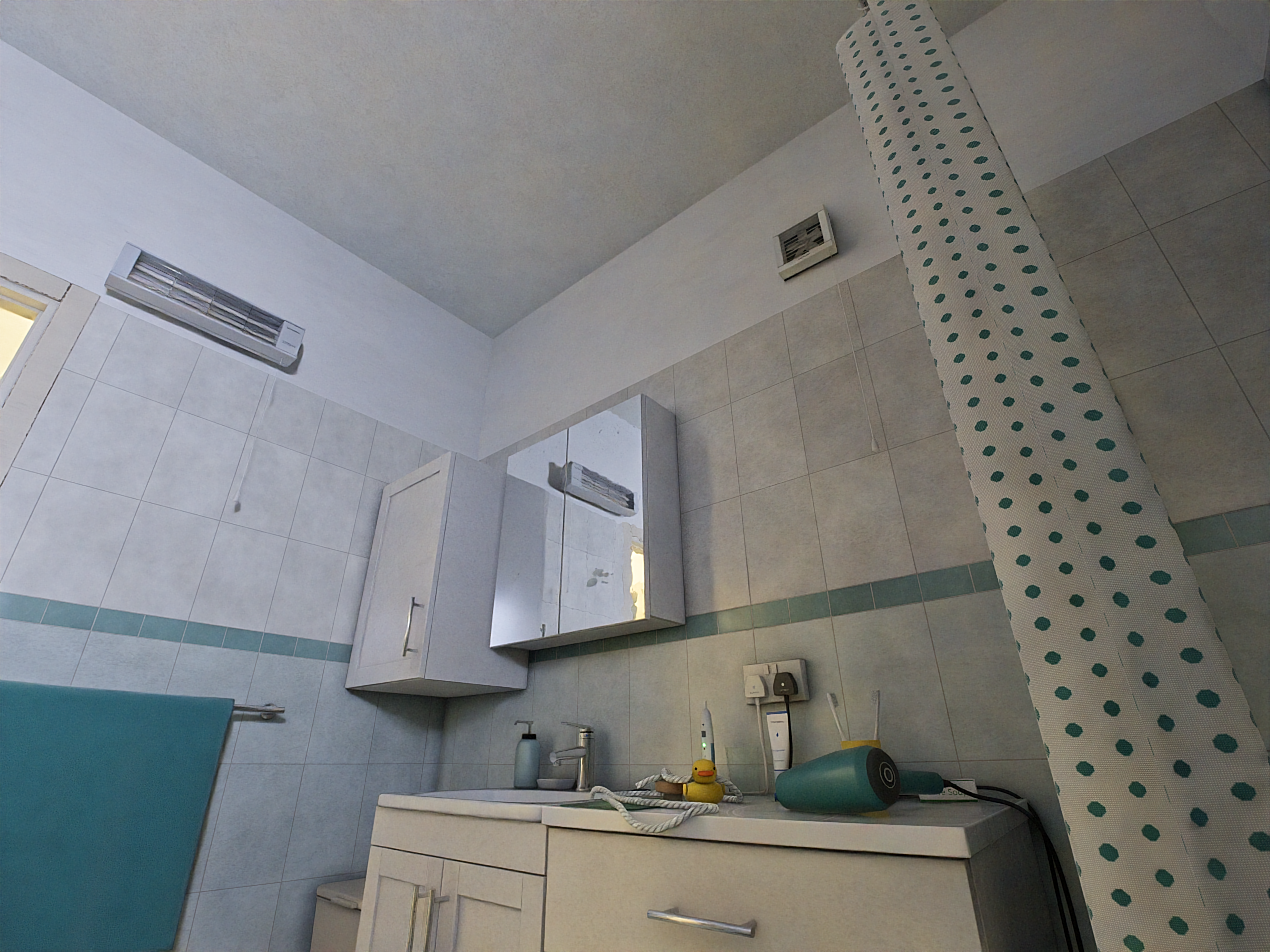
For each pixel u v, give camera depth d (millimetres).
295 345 1921
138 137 1820
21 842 1139
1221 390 974
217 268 1907
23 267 1486
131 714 1342
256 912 1478
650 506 1570
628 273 2289
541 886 983
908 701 1133
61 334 1514
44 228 1556
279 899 1526
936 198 779
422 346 2499
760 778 1268
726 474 1620
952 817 723
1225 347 990
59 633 1347
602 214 2204
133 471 1559
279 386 1949
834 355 1522
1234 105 1100
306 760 1682
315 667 1780
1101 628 512
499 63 1707
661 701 1503
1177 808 396
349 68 1707
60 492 1424
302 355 2058
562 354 2397
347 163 1991
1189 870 424
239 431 1807
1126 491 501
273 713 1590
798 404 1543
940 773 1056
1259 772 395
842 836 700
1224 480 933
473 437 2575
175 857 1323
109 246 1672
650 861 871
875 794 757
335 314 2211
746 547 1497
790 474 1486
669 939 810
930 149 749
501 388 2631
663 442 1723
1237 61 1130
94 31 1582
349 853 1694
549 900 963
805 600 1344
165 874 1300
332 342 2167
